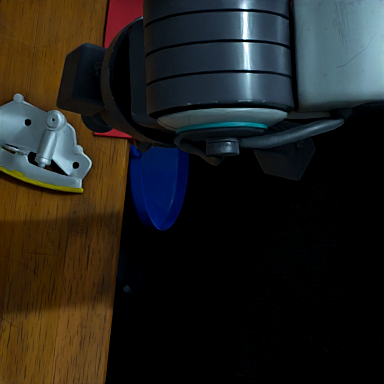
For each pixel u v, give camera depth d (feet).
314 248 5.547
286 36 1.665
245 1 1.612
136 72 1.817
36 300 2.783
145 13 1.686
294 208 5.578
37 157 2.800
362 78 1.656
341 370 5.454
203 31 1.605
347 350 5.469
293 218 5.570
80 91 1.946
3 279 2.791
